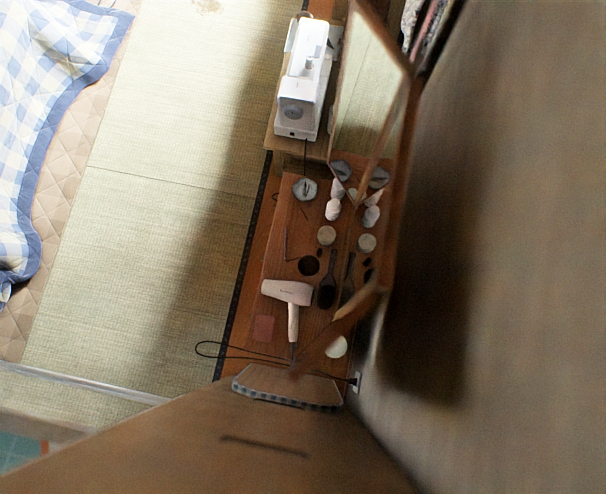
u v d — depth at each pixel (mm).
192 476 513
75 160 2064
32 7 1887
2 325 1888
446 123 1018
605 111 406
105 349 1879
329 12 2273
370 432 1179
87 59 2065
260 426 887
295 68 1440
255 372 1610
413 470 753
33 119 2045
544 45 568
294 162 1987
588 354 362
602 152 398
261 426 889
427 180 1098
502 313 534
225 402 1097
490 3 855
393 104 823
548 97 527
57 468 454
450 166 907
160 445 612
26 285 1928
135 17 2246
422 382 802
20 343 1872
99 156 2079
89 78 2119
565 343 396
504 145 636
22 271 1910
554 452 380
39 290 1924
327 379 1812
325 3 2285
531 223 506
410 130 701
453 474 583
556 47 532
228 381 1577
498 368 516
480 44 867
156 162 2075
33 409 1821
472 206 721
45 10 2061
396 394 978
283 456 689
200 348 1884
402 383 944
